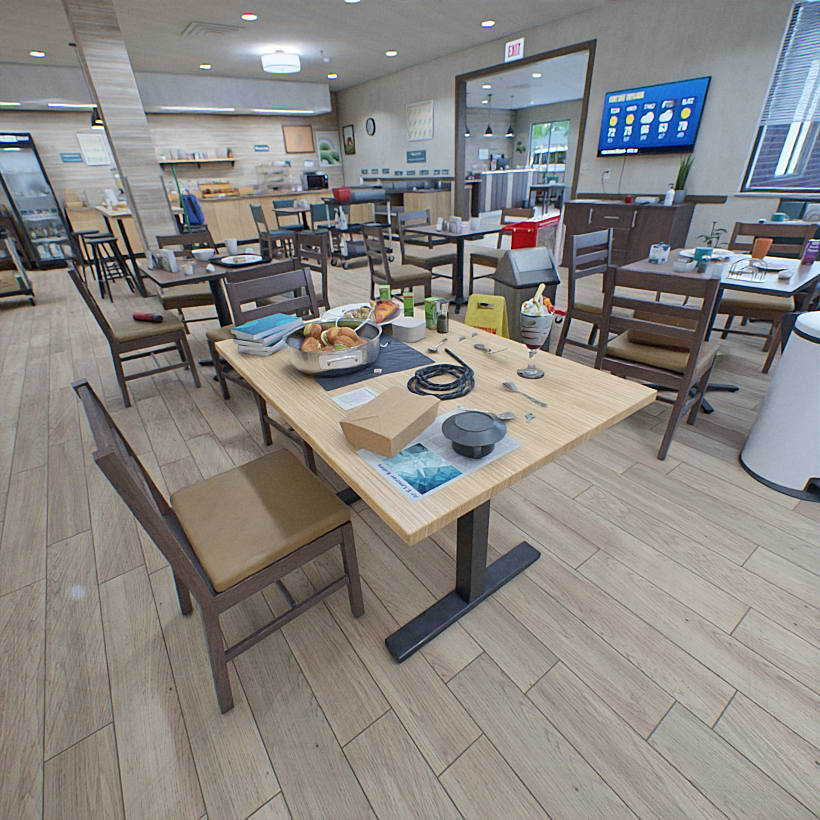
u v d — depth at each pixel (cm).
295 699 119.8
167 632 139.1
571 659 126.3
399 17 487.9
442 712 115.5
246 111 812.2
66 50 552.5
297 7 443.9
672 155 473.4
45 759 109.8
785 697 115.3
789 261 231.3
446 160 741.2
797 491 181.8
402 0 438.3
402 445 91.4
